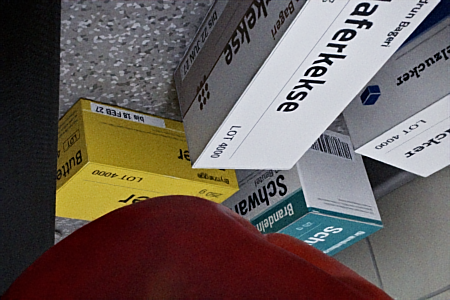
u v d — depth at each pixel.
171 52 0.398
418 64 0.401
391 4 0.304
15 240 0.242
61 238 0.563
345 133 0.509
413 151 0.432
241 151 0.383
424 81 0.397
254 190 0.484
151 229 0.058
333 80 0.343
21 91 0.180
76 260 0.057
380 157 0.431
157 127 0.441
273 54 0.318
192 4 0.369
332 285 0.056
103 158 0.405
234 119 0.356
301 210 0.452
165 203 0.062
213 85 0.367
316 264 0.068
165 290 0.052
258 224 0.476
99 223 0.062
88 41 0.377
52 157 0.226
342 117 0.490
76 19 0.362
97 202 0.439
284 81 0.337
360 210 0.480
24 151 0.203
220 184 0.452
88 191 0.425
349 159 0.500
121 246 0.056
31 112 0.191
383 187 0.525
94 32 0.373
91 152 0.402
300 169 0.460
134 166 0.416
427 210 0.513
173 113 0.448
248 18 0.336
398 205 0.529
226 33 0.356
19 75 0.175
